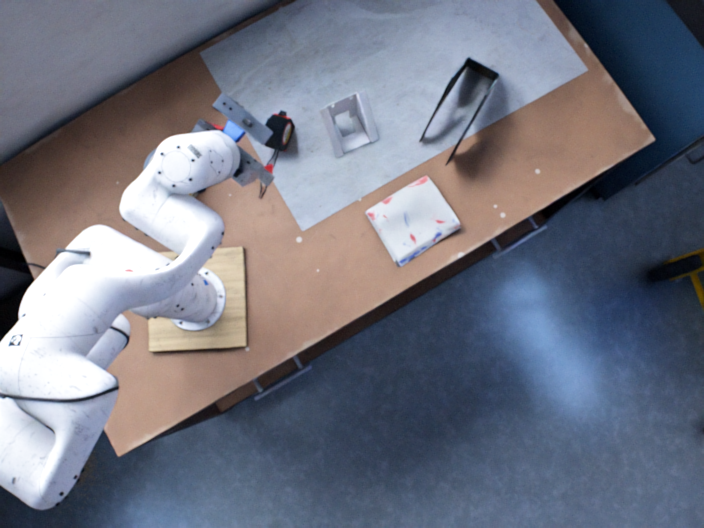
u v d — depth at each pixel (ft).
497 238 5.735
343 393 6.035
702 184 6.317
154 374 3.512
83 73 3.544
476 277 6.203
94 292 2.007
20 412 2.028
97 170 3.744
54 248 3.662
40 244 3.669
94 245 2.559
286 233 3.639
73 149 3.775
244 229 3.650
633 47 4.279
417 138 3.719
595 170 3.661
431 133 3.723
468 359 6.062
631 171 5.257
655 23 3.904
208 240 2.289
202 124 2.691
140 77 3.927
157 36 3.635
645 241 6.223
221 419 6.018
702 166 6.353
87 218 3.690
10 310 5.733
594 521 5.745
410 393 6.018
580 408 5.945
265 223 3.653
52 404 1.804
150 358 3.529
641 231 6.243
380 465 5.903
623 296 6.129
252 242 3.635
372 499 5.847
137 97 3.824
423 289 5.668
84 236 2.574
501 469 5.865
